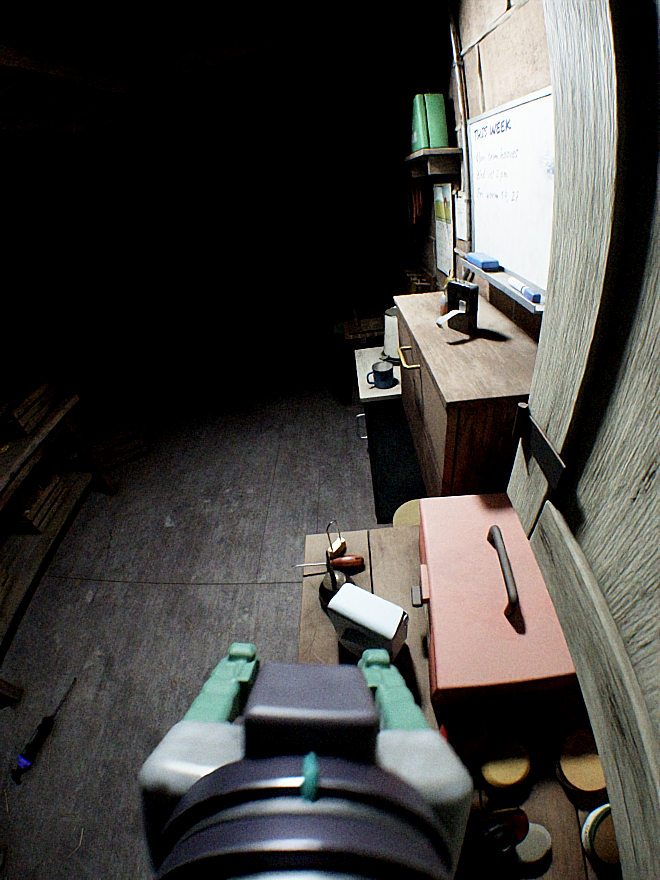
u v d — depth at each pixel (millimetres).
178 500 2210
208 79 2515
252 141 3049
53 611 1625
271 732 64
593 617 172
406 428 1409
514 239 657
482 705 444
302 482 2162
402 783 60
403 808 51
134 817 837
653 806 82
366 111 2288
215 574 1730
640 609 136
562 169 140
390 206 1894
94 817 814
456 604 459
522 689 389
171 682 1299
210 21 849
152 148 3067
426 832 50
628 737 118
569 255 161
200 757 69
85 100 1134
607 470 169
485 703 445
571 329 178
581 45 81
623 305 135
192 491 2257
